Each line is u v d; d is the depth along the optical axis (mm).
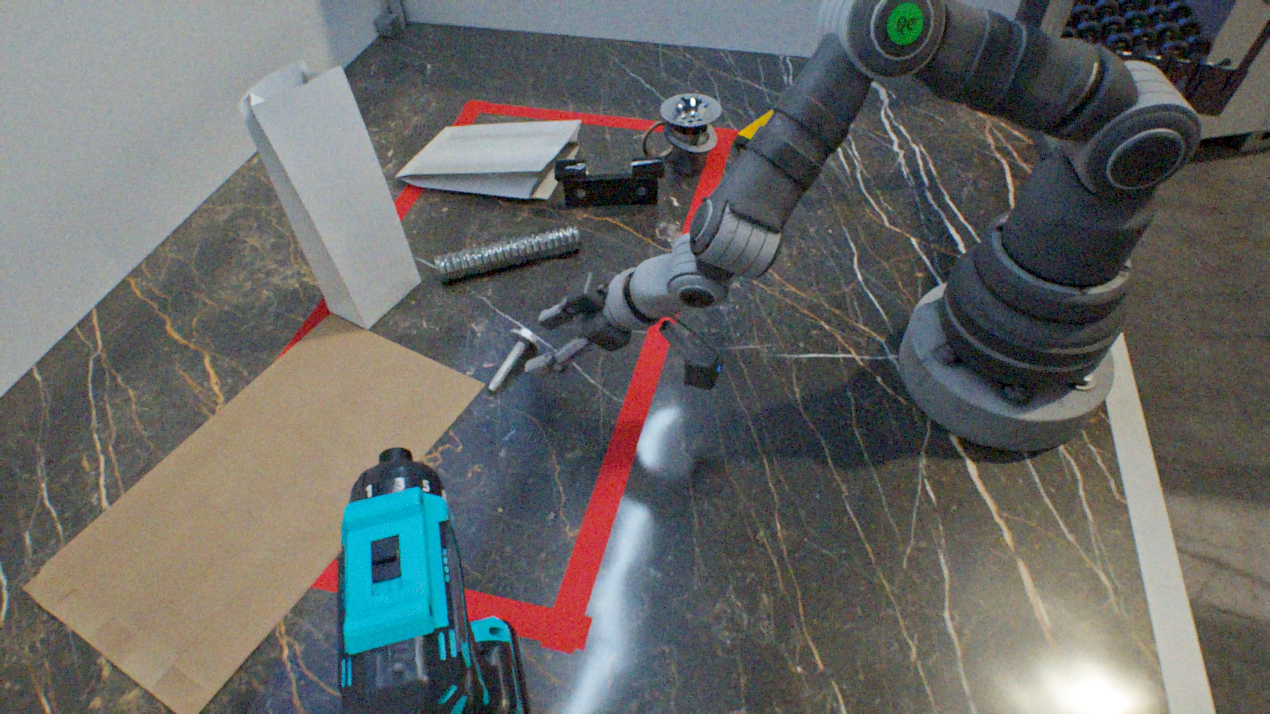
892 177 858
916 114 949
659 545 553
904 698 475
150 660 503
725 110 967
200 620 520
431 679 294
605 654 500
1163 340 1701
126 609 527
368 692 288
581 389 656
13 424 647
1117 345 678
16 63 632
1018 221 518
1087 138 442
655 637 507
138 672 497
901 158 883
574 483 591
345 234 643
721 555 546
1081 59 416
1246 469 1463
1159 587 523
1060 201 486
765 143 414
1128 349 1685
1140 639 496
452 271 738
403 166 900
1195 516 1397
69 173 696
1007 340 540
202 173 854
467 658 325
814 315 710
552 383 662
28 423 647
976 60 407
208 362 690
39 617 526
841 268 754
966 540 549
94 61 701
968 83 413
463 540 560
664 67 1050
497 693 433
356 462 604
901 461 597
